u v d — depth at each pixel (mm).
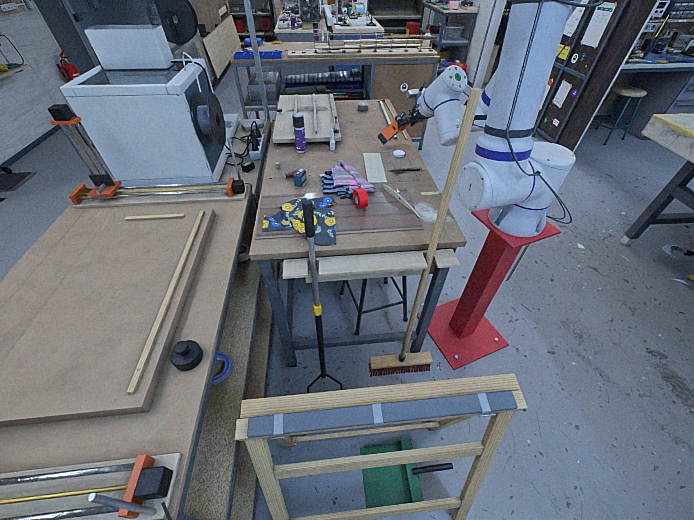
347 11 4673
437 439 1357
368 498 1208
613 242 2287
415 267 981
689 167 1833
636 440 1363
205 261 1007
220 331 858
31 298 896
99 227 1124
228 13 5722
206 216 1119
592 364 1611
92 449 629
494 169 915
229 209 1208
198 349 752
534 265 2113
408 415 717
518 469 1282
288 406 741
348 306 1857
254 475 1128
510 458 1310
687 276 2054
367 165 1373
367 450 1323
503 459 1307
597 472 1278
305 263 988
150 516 547
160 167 1296
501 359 1625
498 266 1285
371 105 1908
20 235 2284
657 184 2861
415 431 1379
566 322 1791
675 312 1848
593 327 1769
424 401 735
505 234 1130
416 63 2728
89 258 963
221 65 4719
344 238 1030
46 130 3427
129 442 639
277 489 876
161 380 730
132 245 1007
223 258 1017
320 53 2670
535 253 2197
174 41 1485
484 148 910
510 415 792
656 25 3039
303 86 3127
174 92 1104
